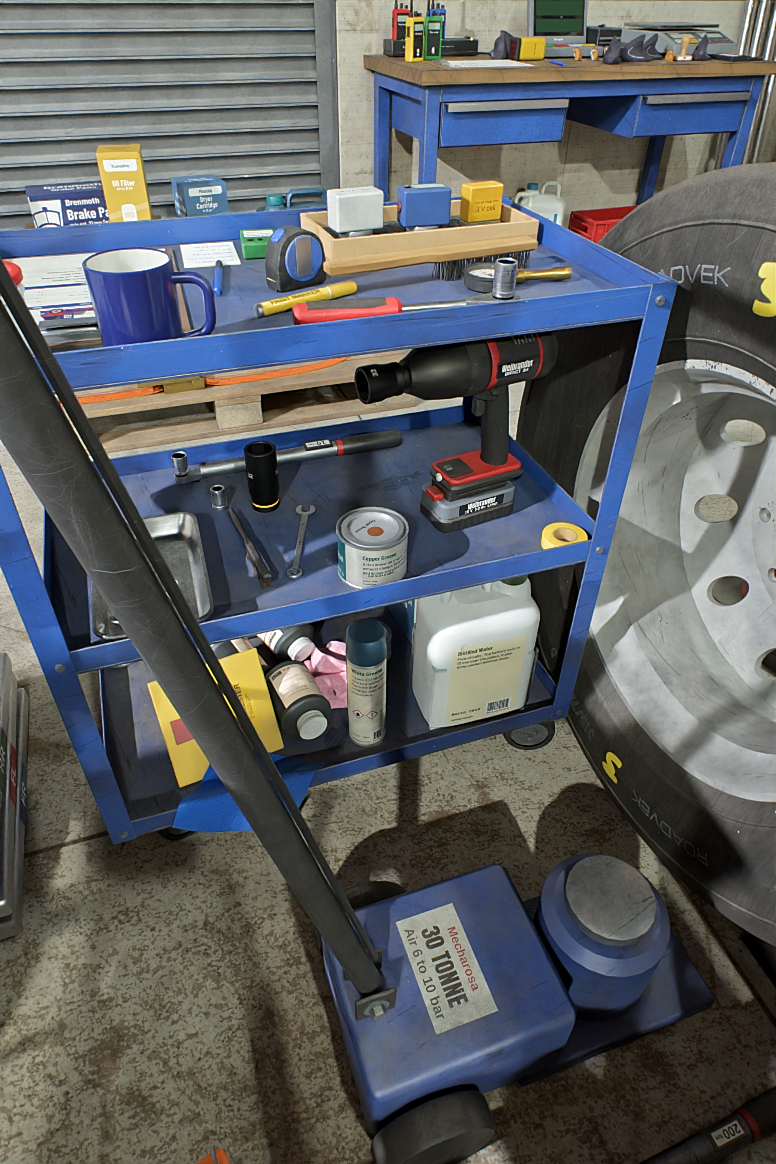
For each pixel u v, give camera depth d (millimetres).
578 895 968
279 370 2416
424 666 1239
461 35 2819
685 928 1157
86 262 683
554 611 1358
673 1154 907
